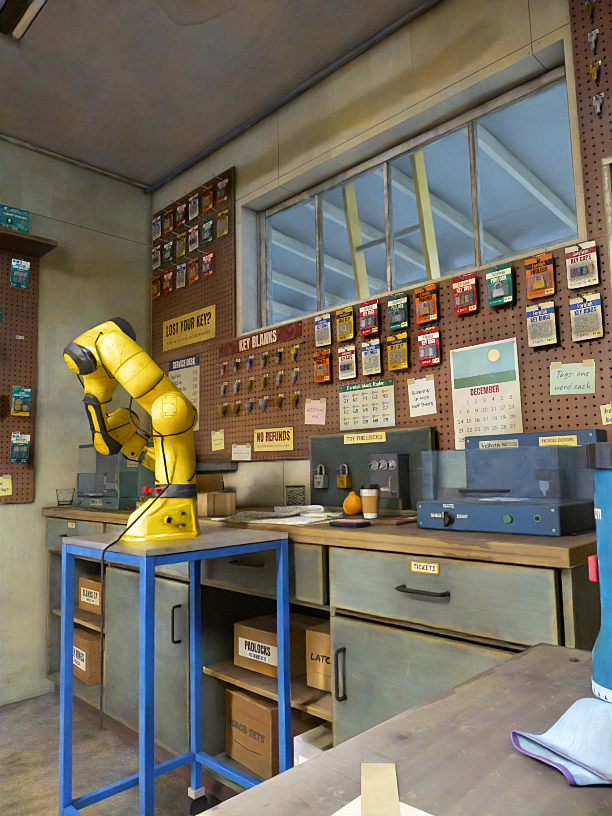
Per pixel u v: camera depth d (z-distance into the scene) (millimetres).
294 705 1692
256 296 2971
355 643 1493
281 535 1629
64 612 1595
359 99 2422
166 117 2882
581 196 1759
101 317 3293
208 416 3011
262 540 1578
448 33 2128
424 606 1356
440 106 2166
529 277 1820
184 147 3154
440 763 352
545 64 1944
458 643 1291
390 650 1416
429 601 1347
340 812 303
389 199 2453
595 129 1720
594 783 319
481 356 1940
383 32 2274
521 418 1831
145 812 1274
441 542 1325
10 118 2855
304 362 2535
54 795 1978
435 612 1335
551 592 1153
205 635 2032
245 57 2473
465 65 2070
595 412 1678
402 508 2006
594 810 299
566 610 1152
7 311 2925
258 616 2131
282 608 1611
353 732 1481
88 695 2593
